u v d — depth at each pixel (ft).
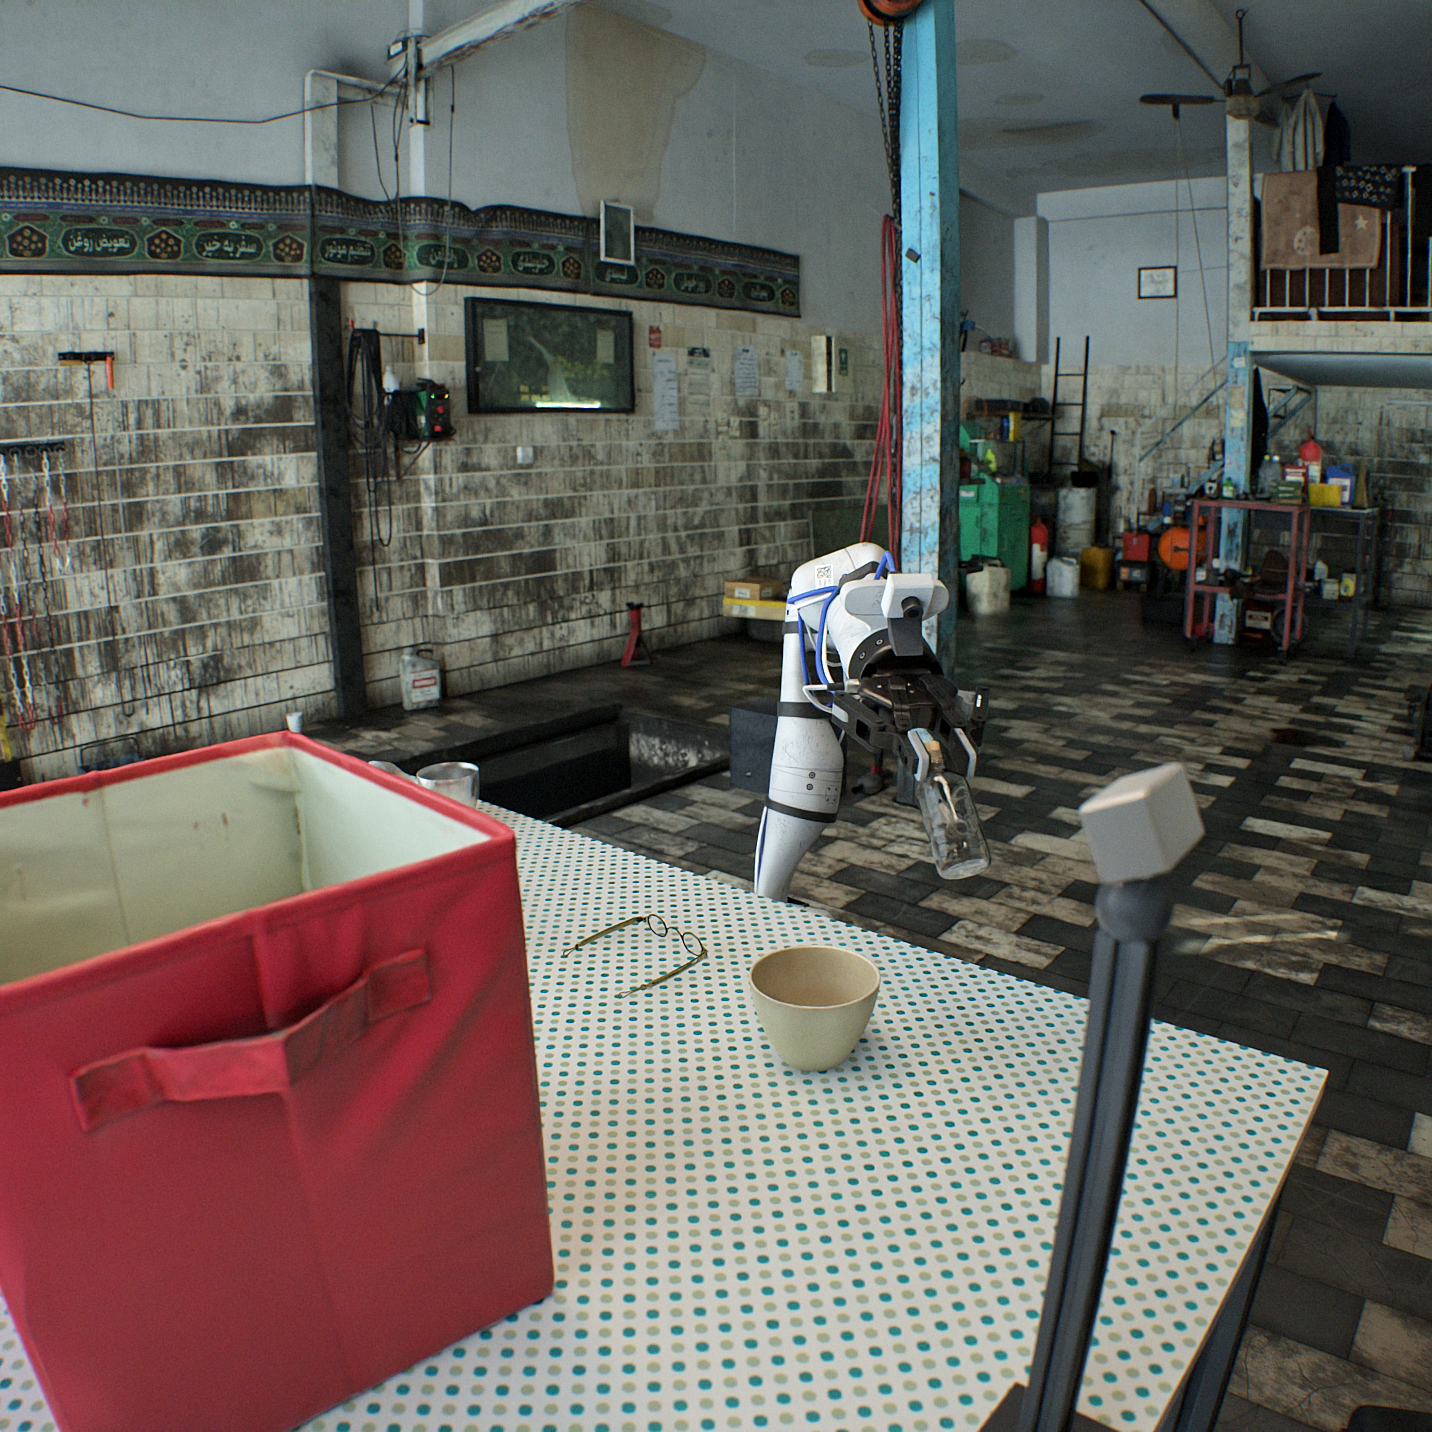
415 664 16.661
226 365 13.997
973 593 25.398
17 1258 1.110
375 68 14.815
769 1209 2.047
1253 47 17.994
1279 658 19.323
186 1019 1.246
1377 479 27.157
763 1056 2.615
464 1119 1.601
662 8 17.673
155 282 12.950
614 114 18.198
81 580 12.934
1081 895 9.369
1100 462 32.736
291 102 13.914
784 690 4.378
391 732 15.462
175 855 2.043
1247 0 15.893
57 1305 1.151
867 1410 1.539
